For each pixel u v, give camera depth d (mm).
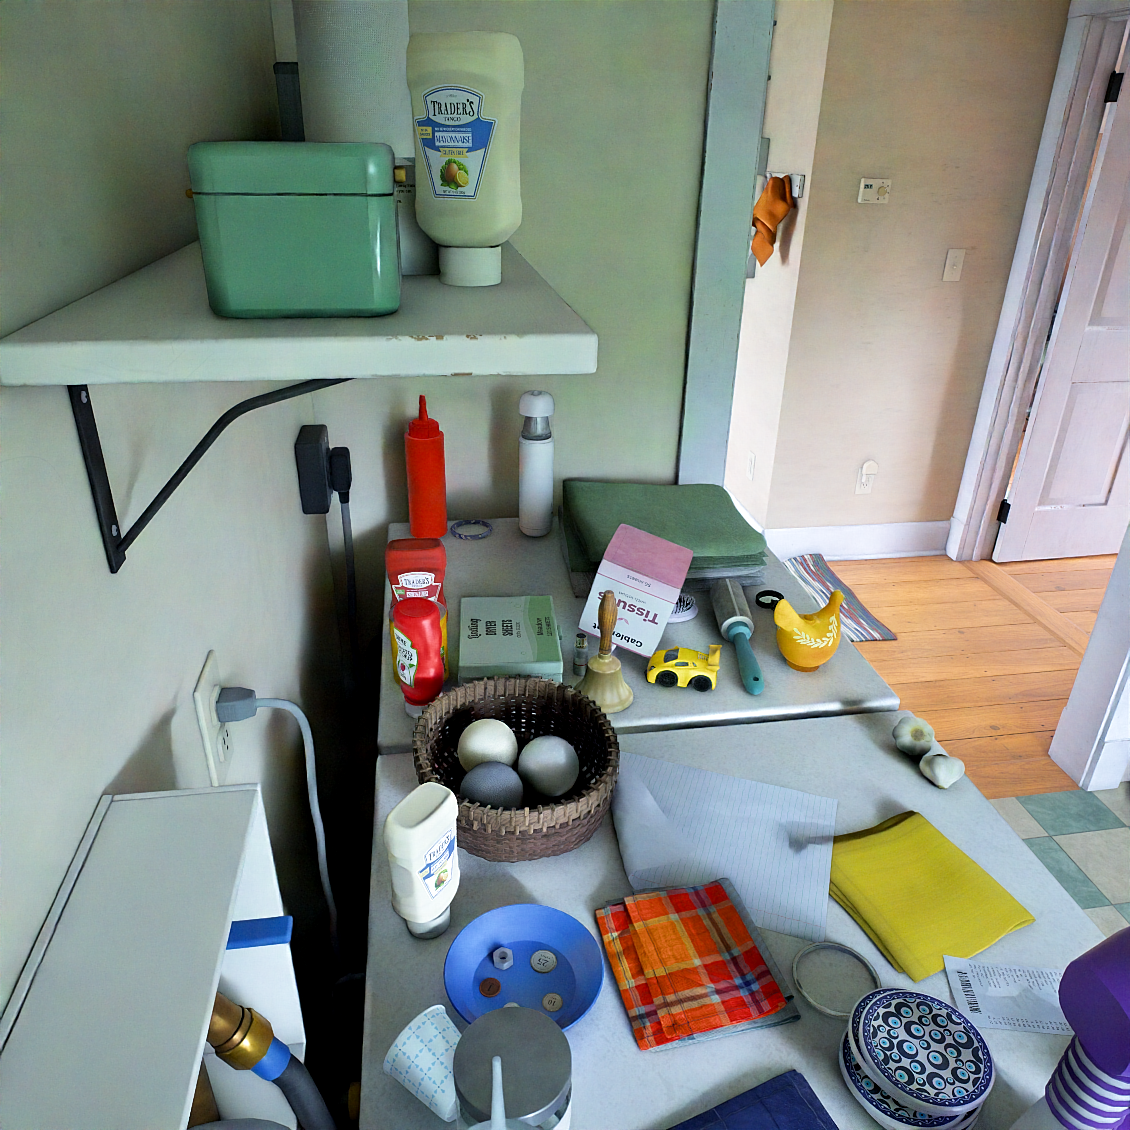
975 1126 657
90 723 493
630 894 858
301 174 425
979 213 3126
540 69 1404
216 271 439
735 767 1036
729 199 1526
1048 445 3445
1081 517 3641
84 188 525
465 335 430
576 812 855
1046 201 3049
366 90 877
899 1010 689
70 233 501
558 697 1037
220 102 922
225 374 418
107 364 407
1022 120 3002
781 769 1034
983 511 3589
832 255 3109
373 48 863
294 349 418
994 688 2824
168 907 430
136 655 576
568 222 1517
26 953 402
